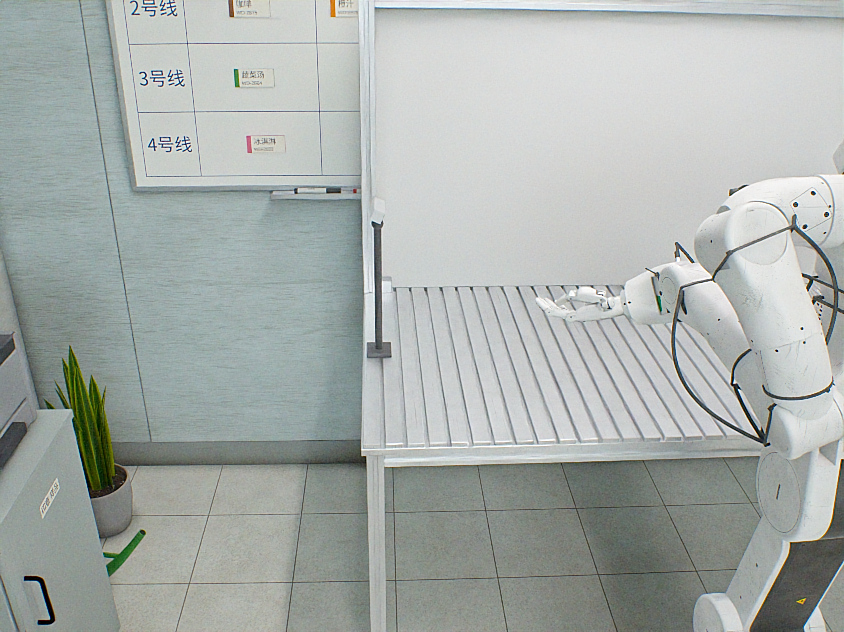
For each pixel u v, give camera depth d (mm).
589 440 1589
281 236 2381
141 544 2385
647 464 2778
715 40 1982
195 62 2128
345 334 2541
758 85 2040
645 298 1340
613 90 2028
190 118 2196
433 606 2183
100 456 2333
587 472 2736
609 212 2179
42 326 2481
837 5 1918
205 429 2683
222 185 2287
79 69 2134
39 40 2094
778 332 991
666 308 1315
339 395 2644
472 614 2158
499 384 1789
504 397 1727
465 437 1588
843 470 1160
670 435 1600
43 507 1570
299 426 2693
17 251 2364
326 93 2182
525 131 2065
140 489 2621
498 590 2239
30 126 2197
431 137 2059
